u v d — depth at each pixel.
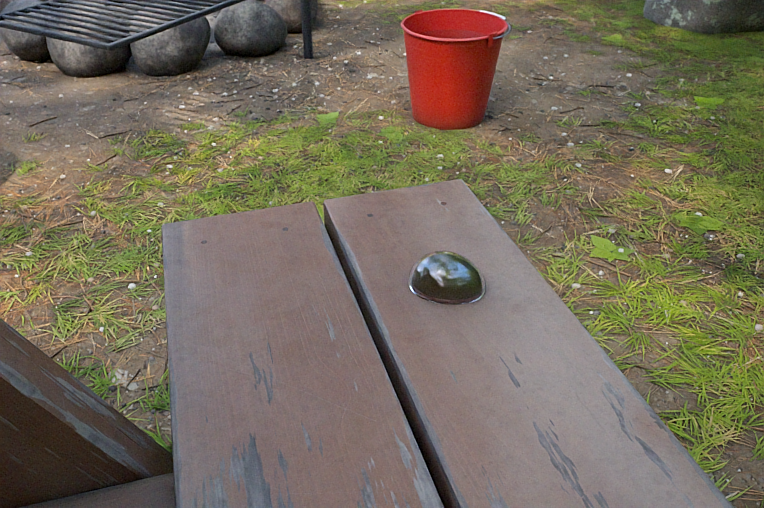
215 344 0.444
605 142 1.652
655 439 0.373
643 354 1.039
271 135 1.724
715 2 2.264
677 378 0.995
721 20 2.299
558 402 0.396
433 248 0.531
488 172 1.537
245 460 0.366
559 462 0.361
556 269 1.227
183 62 2.078
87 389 0.399
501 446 0.371
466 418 0.388
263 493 0.349
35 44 2.160
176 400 0.404
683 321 1.100
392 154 1.624
